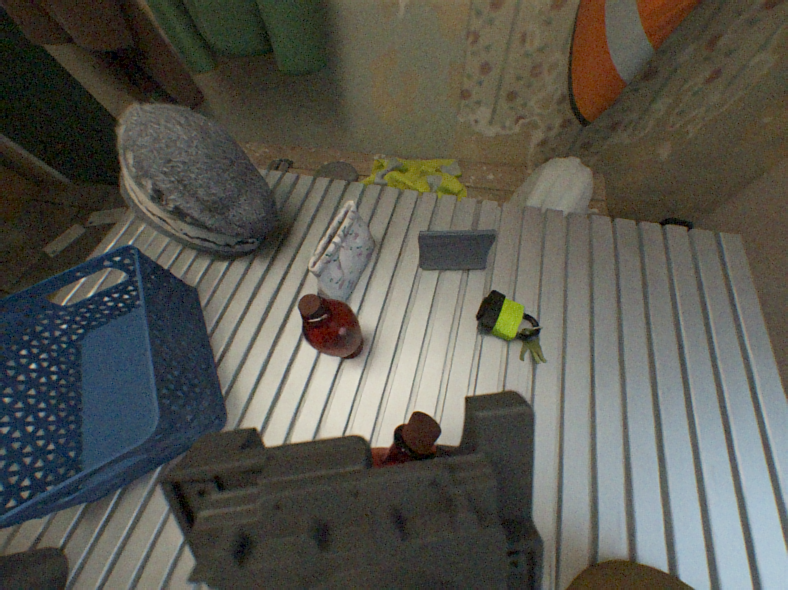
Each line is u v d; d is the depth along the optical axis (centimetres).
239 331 42.7
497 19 63.0
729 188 85.1
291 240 49.4
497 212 49.6
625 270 41.5
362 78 81.1
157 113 32.2
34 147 159.5
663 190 90.7
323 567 6.8
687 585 25.5
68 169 172.8
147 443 26.9
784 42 56.2
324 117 95.4
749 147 74.1
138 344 42.5
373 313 42.1
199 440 9.1
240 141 113.5
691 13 55.6
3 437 30.8
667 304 38.8
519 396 9.4
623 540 28.8
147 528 32.8
